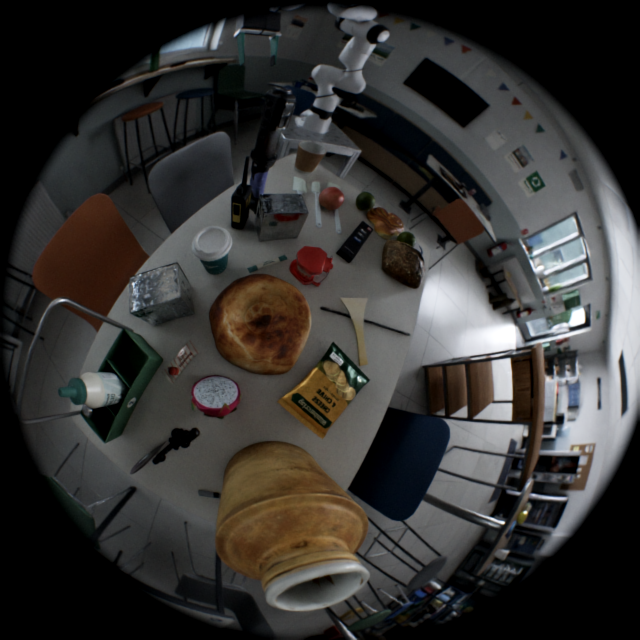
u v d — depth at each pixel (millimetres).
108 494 361
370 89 1192
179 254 366
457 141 1374
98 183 545
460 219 1315
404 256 541
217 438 319
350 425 437
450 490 1432
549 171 767
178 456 271
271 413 378
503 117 659
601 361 1339
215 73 511
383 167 1996
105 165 488
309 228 524
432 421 551
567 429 1689
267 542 117
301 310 416
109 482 415
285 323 409
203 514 242
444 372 1340
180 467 264
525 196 1348
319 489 194
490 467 1868
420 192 1815
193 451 289
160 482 228
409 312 598
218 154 492
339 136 730
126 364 267
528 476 524
